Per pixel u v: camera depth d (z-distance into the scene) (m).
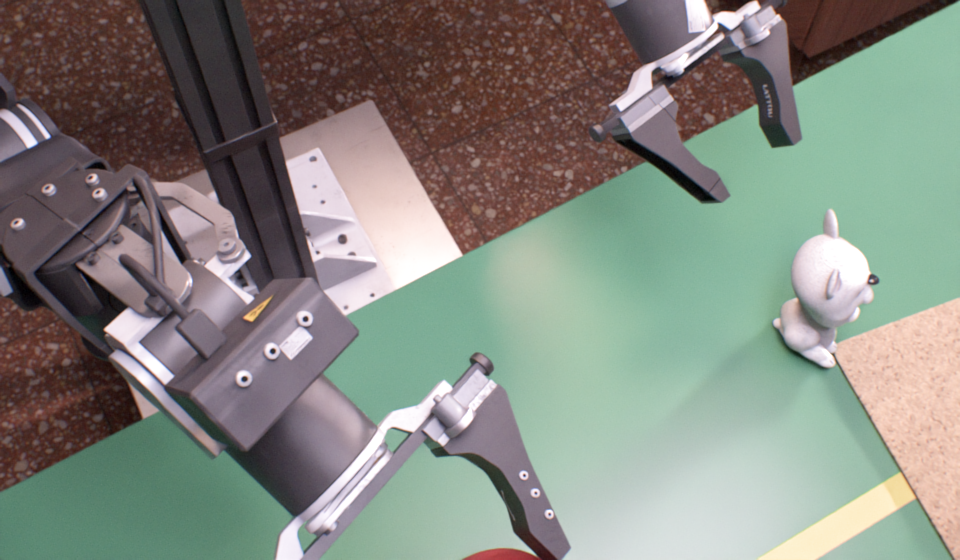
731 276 0.896
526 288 0.892
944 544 0.797
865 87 0.979
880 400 0.843
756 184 0.935
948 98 0.973
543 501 0.548
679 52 0.760
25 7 1.979
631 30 0.769
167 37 0.779
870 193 0.930
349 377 0.858
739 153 0.949
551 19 1.964
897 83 0.980
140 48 1.938
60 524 0.808
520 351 0.867
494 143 1.847
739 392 0.851
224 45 0.813
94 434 1.622
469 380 0.554
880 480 0.820
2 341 1.690
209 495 0.817
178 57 0.800
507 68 1.916
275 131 0.920
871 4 1.663
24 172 0.600
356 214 1.243
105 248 0.533
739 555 0.796
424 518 0.808
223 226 0.537
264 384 0.442
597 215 0.922
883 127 0.960
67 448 1.613
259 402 0.441
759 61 0.795
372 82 1.904
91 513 0.811
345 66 1.920
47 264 0.530
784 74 0.802
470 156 1.836
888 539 0.801
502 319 0.879
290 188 1.002
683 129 1.858
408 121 1.868
